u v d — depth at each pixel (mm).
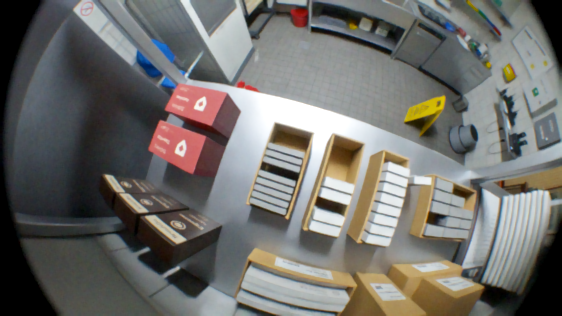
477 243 193
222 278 260
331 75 1909
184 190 314
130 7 598
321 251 267
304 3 1775
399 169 221
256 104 350
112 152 243
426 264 213
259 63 2035
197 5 861
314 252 267
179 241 162
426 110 1345
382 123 1710
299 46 2071
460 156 1494
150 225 155
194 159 243
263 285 201
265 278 212
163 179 324
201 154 250
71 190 120
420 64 1761
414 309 98
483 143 1113
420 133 1620
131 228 153
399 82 1836
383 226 204
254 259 228
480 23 630
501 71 634
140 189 253
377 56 1964
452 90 1741
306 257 266
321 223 213
